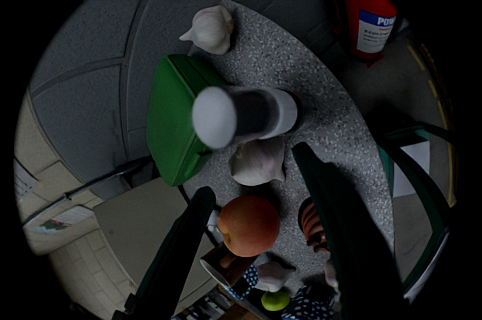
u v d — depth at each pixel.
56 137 0.102
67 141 0.137
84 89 0.107
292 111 0.059
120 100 0.193
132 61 0.141
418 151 0.237
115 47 0.096
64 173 0.172
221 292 1.031
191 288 0.259
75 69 0.065
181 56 0.135
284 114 0.053
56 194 0.167
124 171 0.384
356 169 0.100
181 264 0.059
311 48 0.339
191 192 0.354
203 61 0.168
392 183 0.398
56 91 0.053
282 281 0.178
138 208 0.285
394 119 0.452
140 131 0.321
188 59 0.139
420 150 0.225
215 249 0.218
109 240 0.203
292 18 0.188
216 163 0.237
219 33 0.100
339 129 0.102
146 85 0.208
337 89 0.090
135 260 0.221
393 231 0.073
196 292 0.260
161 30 0.123
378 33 0.072
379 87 0.459
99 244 0.771
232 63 0.149
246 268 0.203
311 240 0.086
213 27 0.094
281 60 0.112
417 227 0.327
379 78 0.432
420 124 0.229
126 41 0.101
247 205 0.152
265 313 0.758
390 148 0.272
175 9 0.098
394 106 0.423
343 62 0.547
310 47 0.332
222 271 0.177
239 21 0.116
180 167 0.182
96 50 0.074
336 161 0.113
